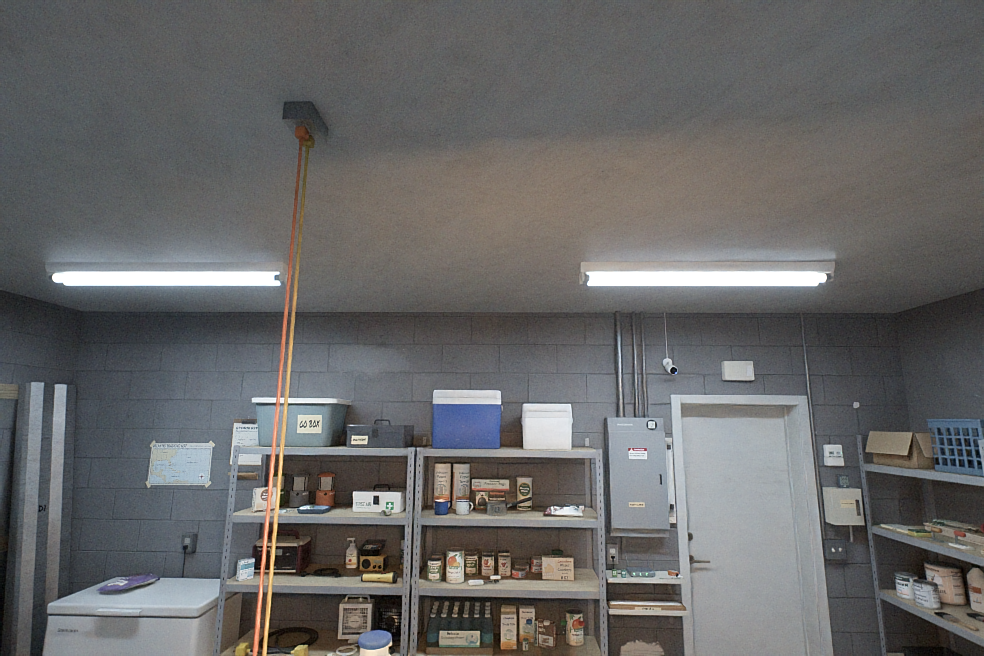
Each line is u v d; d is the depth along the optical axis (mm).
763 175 1598
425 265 2550
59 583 3219
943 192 1704
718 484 3529
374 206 1855
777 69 1121
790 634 3344
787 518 3475
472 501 3391
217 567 3363
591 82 1169
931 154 1466
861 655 3154
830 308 3410
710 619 3375
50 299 3352
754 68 1119
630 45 1054
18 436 3145
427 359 3574
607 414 3468
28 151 1494
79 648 2755
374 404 3528
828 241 2167
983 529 2663
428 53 1082
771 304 3311
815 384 3462
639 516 3223
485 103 1250
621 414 3396
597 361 3536
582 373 3524
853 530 3287
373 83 1180
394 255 2401
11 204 1866
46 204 1863
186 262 2530
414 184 1680
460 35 1031
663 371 3509
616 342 3501
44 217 1984
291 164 1556
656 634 3210
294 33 1029
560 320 3597
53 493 3290
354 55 1090
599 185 1676
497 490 3254
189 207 1878
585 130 1361
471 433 3103
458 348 3582
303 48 1071
